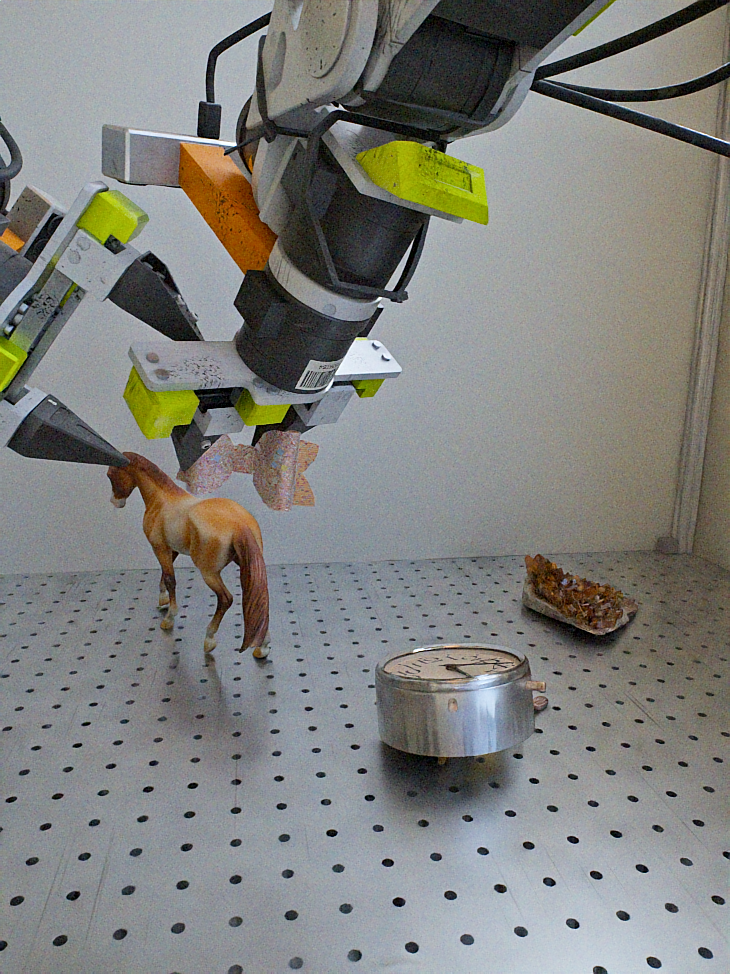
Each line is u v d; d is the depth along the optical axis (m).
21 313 0.345
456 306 0.760
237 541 0.519
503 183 0.740
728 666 0.557
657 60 0.740
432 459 0.794
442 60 0.239
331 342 0.329
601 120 0.744
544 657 0.570
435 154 0.256
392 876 0.331
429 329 0.760
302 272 0.308
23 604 0.655
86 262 0.331
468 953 0.289
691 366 0.824
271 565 0.785
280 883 0.325
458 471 0.802
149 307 0.356
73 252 0.329
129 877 0.326
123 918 0.302
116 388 0.715
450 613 0.660
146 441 0.732
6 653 0.553
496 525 0.826
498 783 0.404
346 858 0.343
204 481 0.417
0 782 0.393
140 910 0.307
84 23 0.638
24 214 0.436
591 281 0.781
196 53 0.660
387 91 0.242
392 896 0.319
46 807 0.373
